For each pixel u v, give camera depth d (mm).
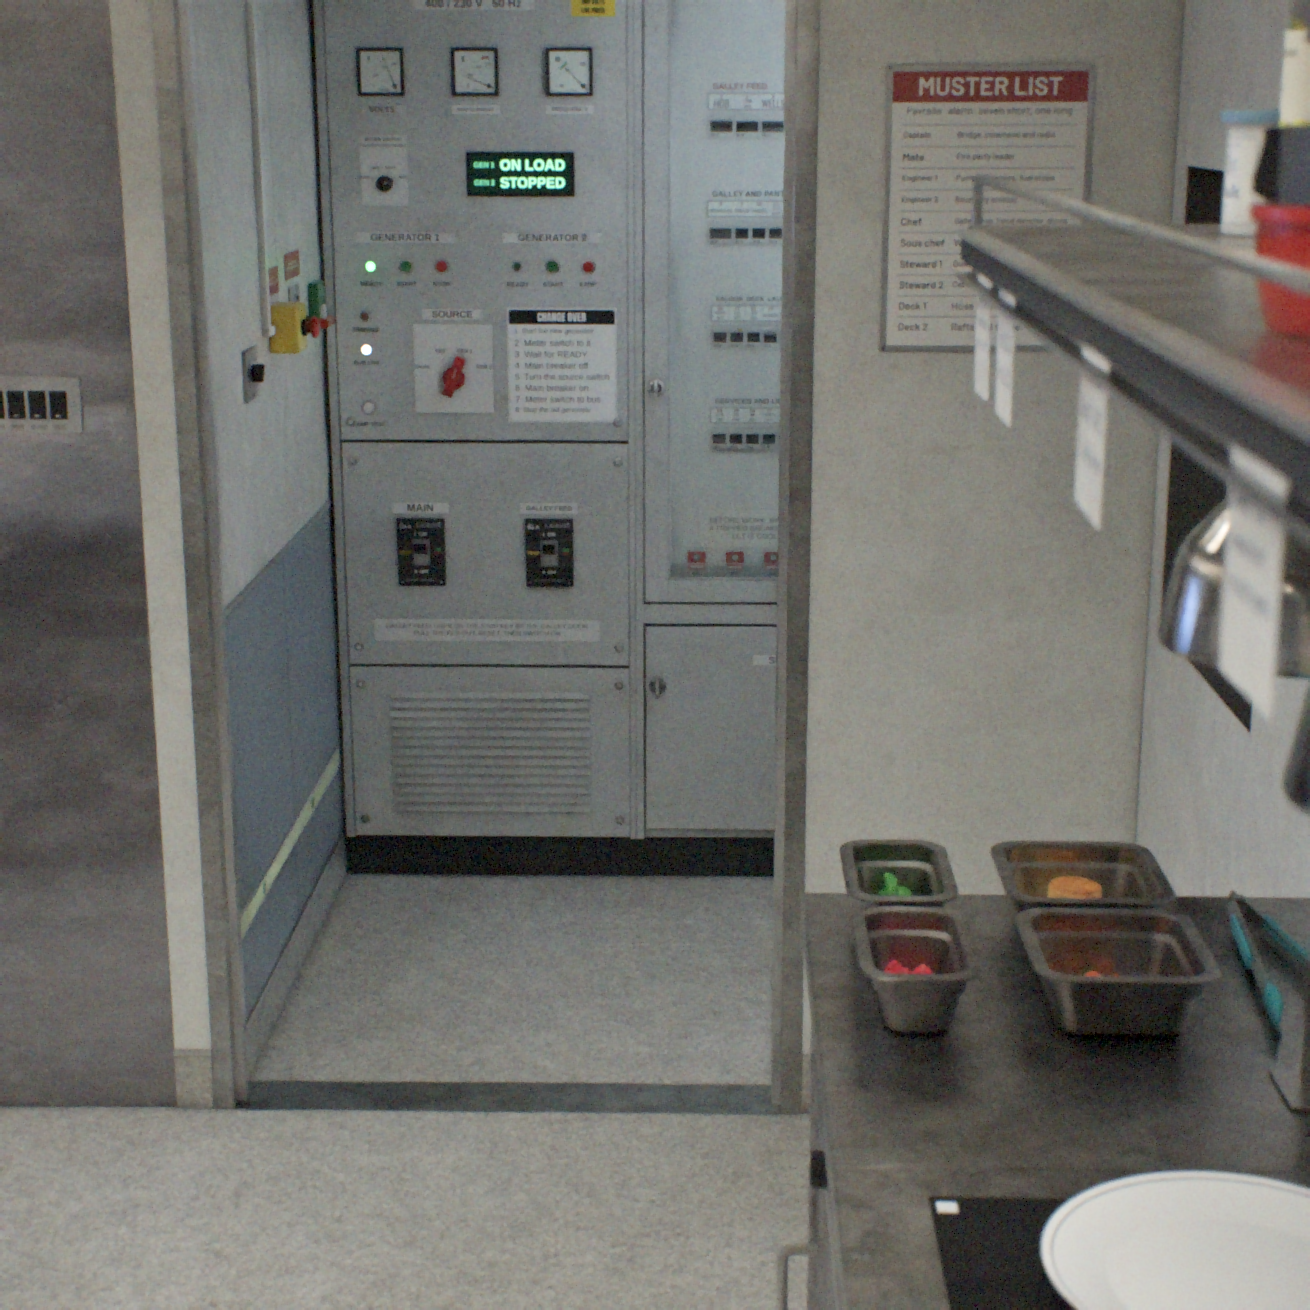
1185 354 841
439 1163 3631
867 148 3396
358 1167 3619
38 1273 3300
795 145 3393
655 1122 3775
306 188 4459
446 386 4625
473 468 4701
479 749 4860
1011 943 2136
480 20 4469
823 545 3555
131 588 3600
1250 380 764
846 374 3484
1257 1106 1794
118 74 3395
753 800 4875
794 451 3513
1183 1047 1904
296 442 4362
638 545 4738
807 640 3591
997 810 3662
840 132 3391
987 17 3343
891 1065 1868
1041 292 1214
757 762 4852
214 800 3685
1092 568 3554
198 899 3735
